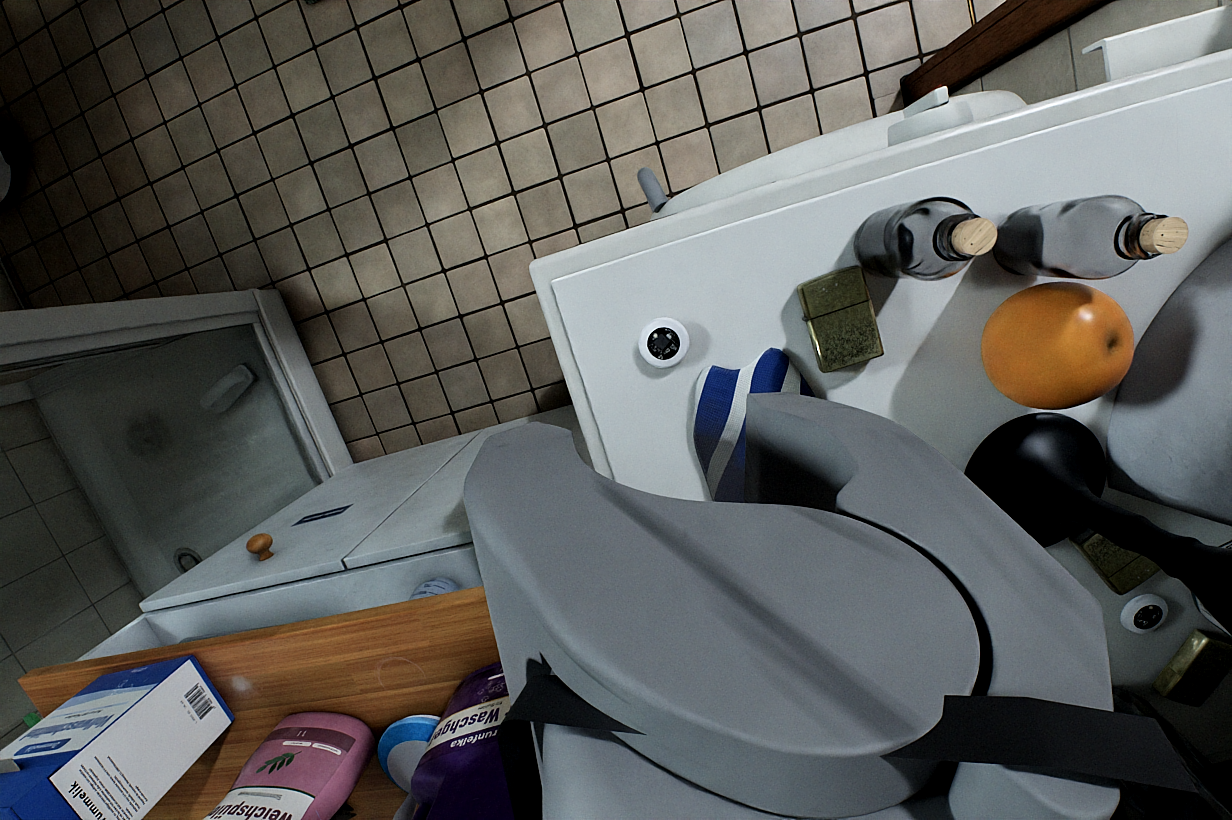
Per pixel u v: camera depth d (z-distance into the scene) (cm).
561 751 6.2
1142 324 30.0
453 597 48.4
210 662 53.4
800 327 32.6
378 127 112.4
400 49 107.5
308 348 128.7
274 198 119.3
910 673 5.3
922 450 9.5
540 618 6.8
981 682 5.7
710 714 5.1
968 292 30.8
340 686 52.0
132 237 126.0
